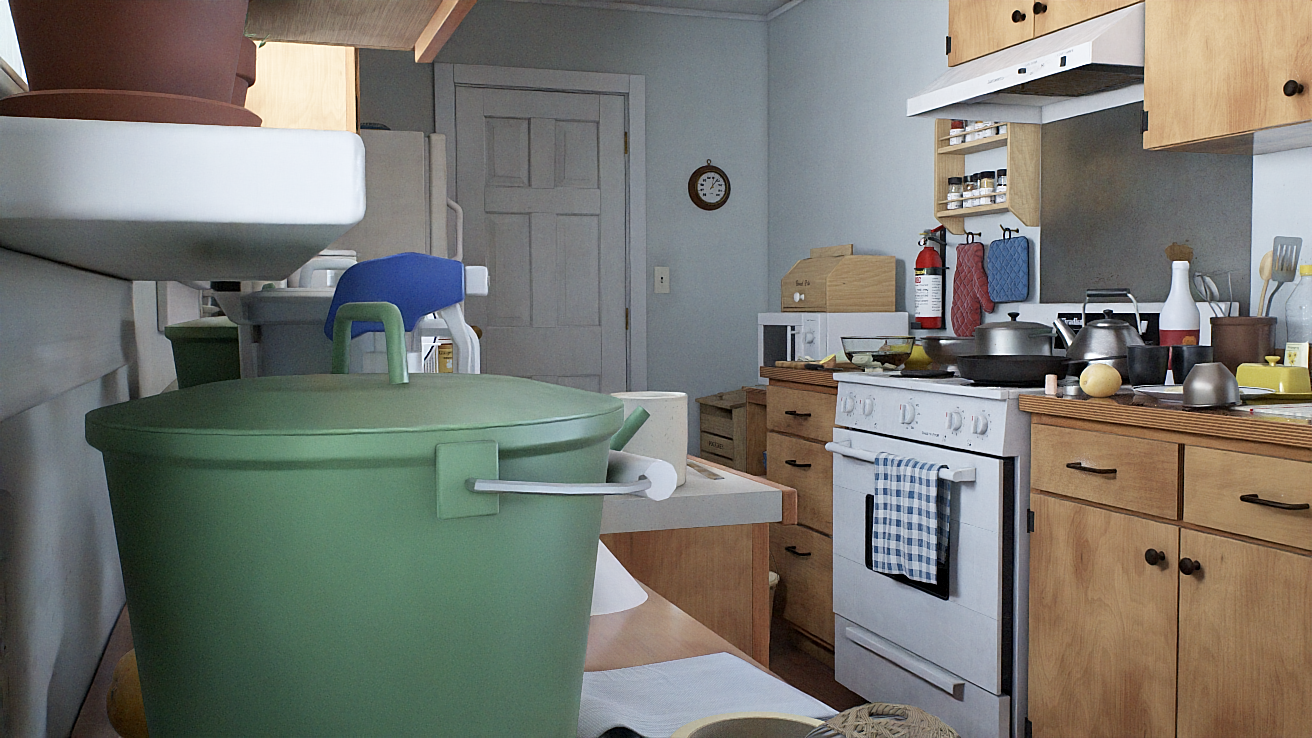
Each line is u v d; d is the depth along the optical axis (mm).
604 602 922
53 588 629
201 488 401
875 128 4321
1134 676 2230
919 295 3881
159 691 434
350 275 667
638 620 895
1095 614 2329
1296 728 1886
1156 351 2440
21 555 543
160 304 1409
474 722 428
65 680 662
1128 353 2482
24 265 488
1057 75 2899
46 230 369
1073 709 2398
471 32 4766
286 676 407
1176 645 2128
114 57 407
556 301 4935
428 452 397
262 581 401
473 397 437
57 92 397
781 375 3646
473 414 415
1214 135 2408
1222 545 2021
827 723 500
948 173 3769
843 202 4563
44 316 534
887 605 2984
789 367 3673
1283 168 2632
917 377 3099
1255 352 2531
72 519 702
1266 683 1940
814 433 3468
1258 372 2403
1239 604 1989
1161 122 2545
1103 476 2299
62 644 655
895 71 4180
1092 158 3219
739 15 5121
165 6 410
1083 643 2365
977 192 3611
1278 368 2353
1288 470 1889
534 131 4869
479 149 4798
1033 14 2948
